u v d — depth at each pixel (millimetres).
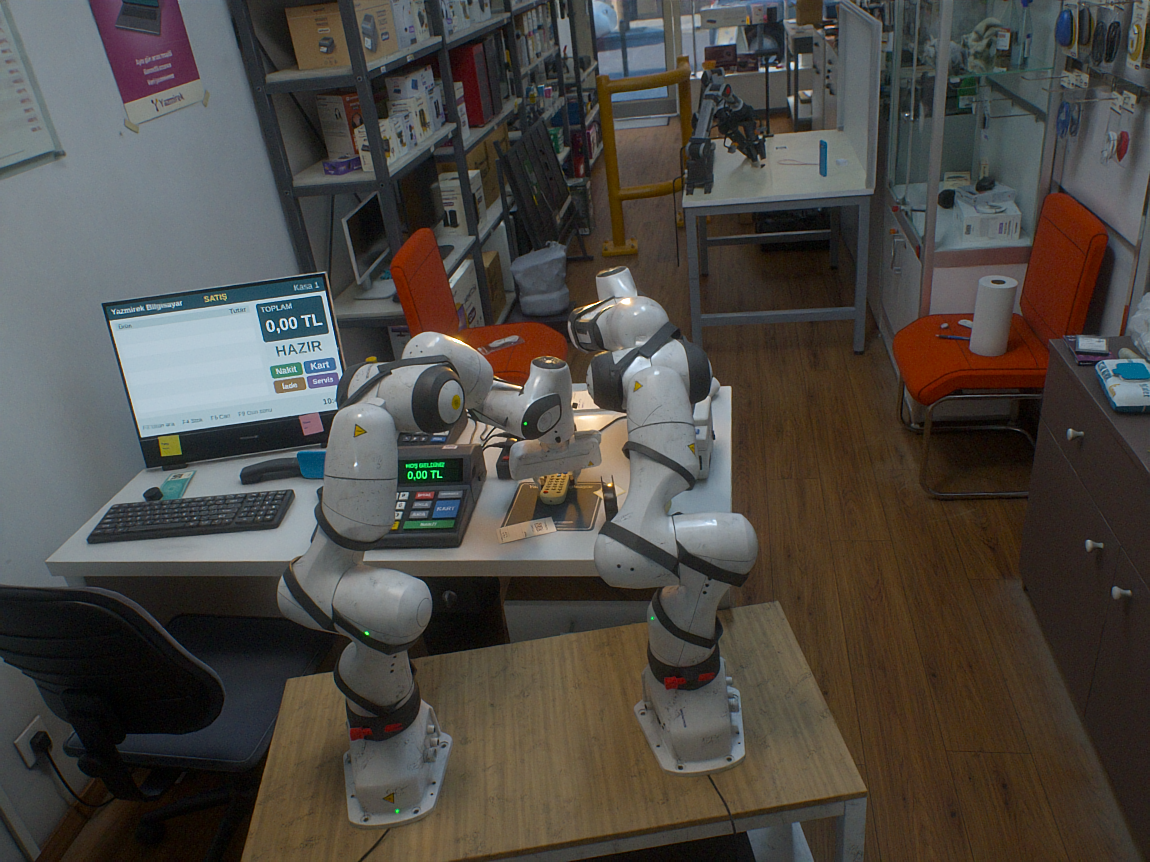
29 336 2150
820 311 4072
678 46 9552
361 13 3161
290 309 2212
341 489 1344
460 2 4327
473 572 1828
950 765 2144
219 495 2114
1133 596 1838
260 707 1906
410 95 3696
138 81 2565
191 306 2193
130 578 2172
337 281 3797
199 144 2851
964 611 2597
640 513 1393
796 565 2862
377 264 4078
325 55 3191
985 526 2932
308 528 1984
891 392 3798
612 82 5391
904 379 3030
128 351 2209
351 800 1471
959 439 3414
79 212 2324
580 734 1552
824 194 3807
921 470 3036
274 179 3305
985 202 3262
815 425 3625
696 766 1456
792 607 2692
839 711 2325
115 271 2452
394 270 3076
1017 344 2957
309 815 1465
